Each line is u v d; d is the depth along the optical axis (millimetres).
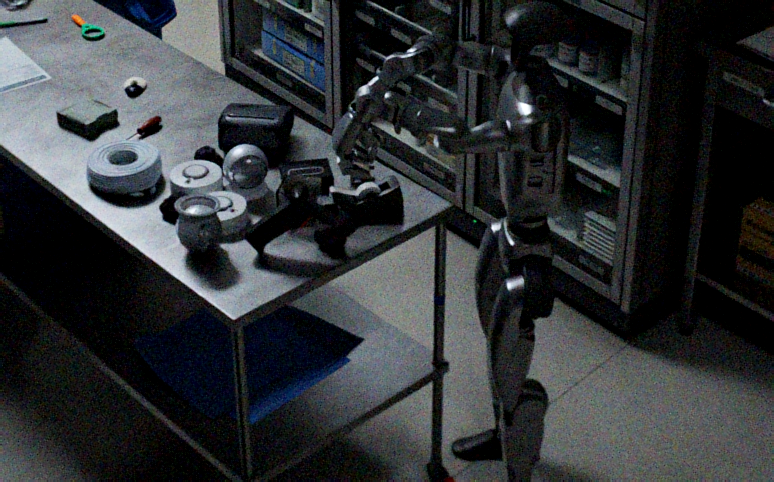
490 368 3282
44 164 3325
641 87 3737
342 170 3039
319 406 3230
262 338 3445
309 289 2936
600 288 4086
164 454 3677
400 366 3360
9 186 3688
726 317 4206
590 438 3740
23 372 3963
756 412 3821
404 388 3289
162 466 3636
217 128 3483
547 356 4052
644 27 3672
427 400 3883
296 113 5112
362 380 3314
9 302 4256
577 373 3983
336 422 3181
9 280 3648
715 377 3958
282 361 3367
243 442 2968
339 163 3031
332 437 3155
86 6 4102
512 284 3186
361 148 4853
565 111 3061
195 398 3244
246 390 2914
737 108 3703
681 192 3989
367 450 3702
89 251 3772
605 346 4091
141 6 4710
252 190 3199
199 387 3277
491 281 3417
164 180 3269
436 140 2976
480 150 2966
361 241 3056
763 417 3802
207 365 3350
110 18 4031
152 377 3313
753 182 4240
